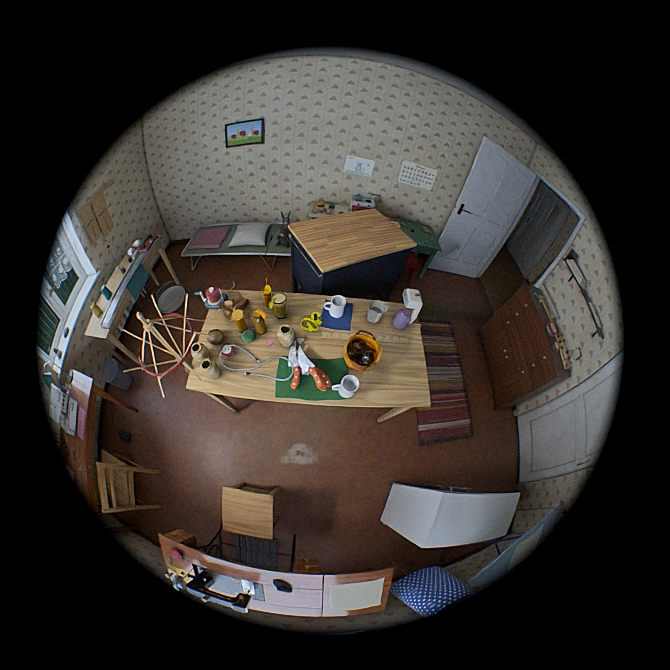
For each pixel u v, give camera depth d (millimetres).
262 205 2307
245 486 1441
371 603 510
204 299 1246
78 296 1113
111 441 1307
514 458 1651
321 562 1161
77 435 668
